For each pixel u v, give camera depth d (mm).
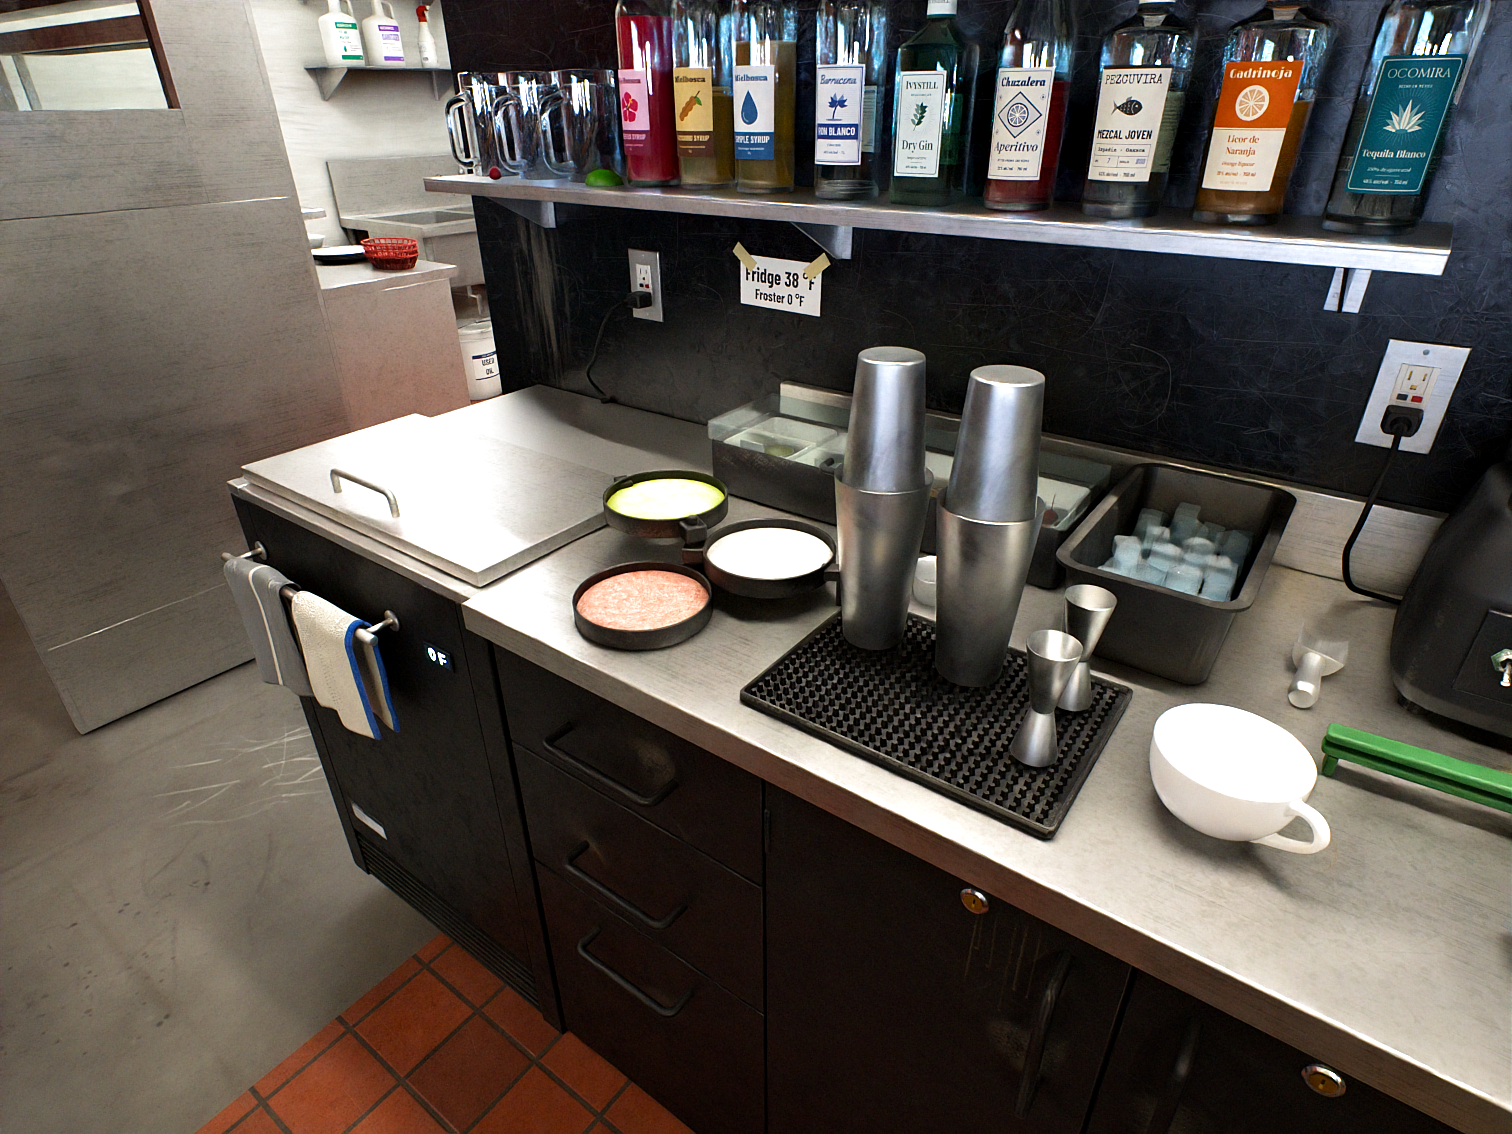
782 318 1332
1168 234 799
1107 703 779
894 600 820
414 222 4381
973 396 682
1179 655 802
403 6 4176
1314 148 867
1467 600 716
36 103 3063
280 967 1585
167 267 2010
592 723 945
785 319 1329
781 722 774
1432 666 748
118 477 2057
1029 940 679
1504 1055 502
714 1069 1108
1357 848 640
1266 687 815
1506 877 615
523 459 1313
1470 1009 527
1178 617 785
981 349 1160
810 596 969
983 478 695
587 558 1053
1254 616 925
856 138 1007
